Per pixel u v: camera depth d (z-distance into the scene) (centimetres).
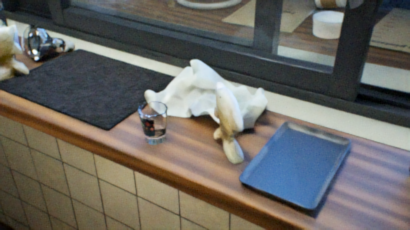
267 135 68.8
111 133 69.7
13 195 158.3
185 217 106.3
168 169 61.5
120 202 120.3
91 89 82.3
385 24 111.2
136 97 79.5
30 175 143.1
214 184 58.5
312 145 65.9
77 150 119.5
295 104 77.5
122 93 80.9
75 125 71.9
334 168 60.6
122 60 95.2
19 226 169.4
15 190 155.2
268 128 70.6
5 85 83.7
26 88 82.7
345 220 52.8
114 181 116.8
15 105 77.9
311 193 56.5
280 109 76.0
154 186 107.4
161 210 110.8
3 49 83.6
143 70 89.7
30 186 147.2
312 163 62.0
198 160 63.2
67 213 142.0
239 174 60.3
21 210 161.0
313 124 71.7
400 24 110.8
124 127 71.2
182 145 66.6
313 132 68.5
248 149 65.5
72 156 122.6
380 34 105.3
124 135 69.2
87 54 97.0
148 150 65.5
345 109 74.7
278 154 63.9
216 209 97.9
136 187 112.2
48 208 147.9
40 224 157.9
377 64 92.0
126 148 66.0
